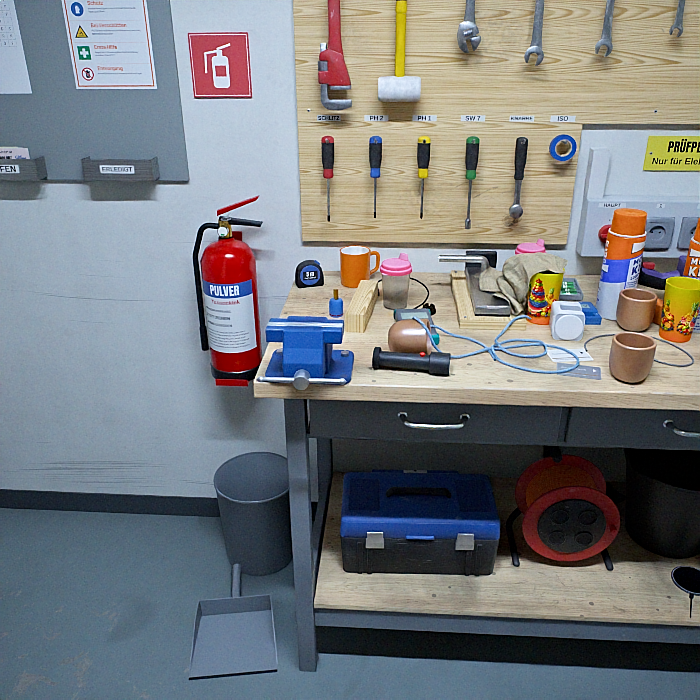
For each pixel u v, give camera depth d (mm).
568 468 1763
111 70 1706
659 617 1626
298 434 1455
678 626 1636
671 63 1606
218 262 1752
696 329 1518
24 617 1950
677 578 1731
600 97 1650
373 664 1802
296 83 1684
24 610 1973
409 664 1801
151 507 2336
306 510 1545
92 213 1890
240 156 1793
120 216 1888
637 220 1486
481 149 1723
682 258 1637
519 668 1787
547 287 1521
